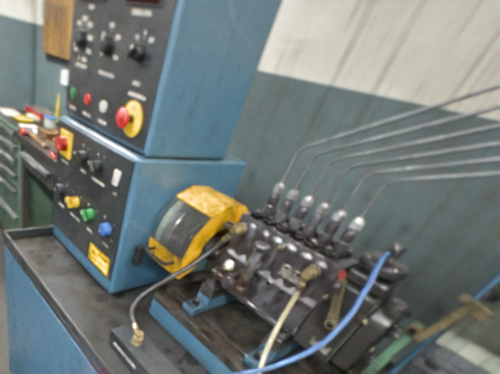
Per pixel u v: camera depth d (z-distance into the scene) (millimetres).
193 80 683
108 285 959
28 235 1152
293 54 1088
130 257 918
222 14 630
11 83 2502
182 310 849
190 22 604
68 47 2045
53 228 1176
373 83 942
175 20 590
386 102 929
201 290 852
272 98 1175
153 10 618
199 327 807
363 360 629
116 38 713
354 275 596
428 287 950
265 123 1216
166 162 781
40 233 1176
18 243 1105
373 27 914
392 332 590
